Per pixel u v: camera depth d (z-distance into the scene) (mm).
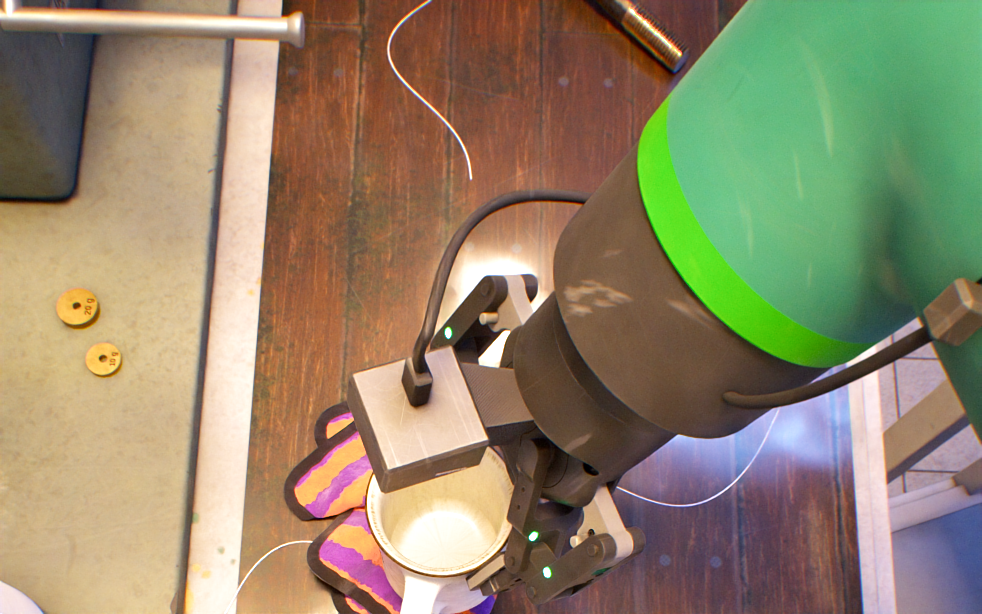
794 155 254
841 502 633
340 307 661
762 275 278
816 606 618
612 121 695
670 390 325
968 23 212
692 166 279
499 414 373
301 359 653
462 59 706
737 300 287
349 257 670
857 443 643
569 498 413
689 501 633
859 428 646
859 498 635
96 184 657
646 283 305
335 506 617
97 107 670
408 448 356
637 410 338
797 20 245
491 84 701
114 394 624
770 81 253
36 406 621
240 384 650
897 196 239
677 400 328
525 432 427
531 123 694
